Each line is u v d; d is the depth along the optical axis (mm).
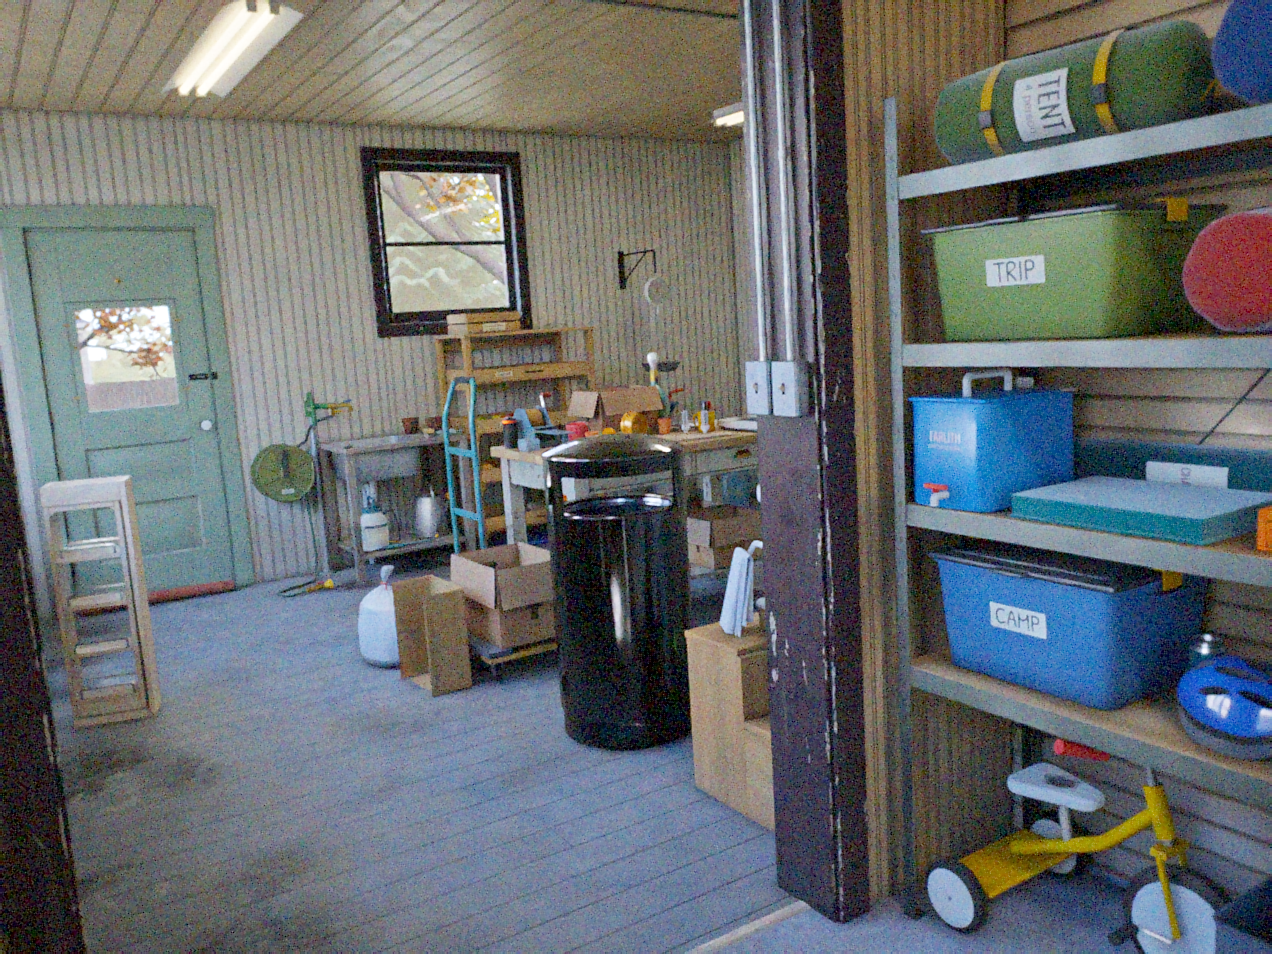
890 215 2158
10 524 1416
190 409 5833
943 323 2392
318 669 4436
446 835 2905
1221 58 1607
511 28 4394
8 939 1461
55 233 5405
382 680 4243
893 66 2238
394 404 6465
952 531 2132
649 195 7321
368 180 6235
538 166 6841
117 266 5573
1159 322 1928
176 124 5661
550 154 6880
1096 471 2211
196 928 2518
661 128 6930
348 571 6258
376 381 6387
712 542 4808
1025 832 2518
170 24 4050
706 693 2992
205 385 5864
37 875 1473
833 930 2349
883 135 2240
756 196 2242
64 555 3896
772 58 2176
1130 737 1852
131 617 3932
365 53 4643
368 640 4381
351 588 5828
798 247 2185
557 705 3843
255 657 4661
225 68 3862
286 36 4315
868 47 2196
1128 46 1753
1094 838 2196
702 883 2577
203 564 5945
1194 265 1698
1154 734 1855
